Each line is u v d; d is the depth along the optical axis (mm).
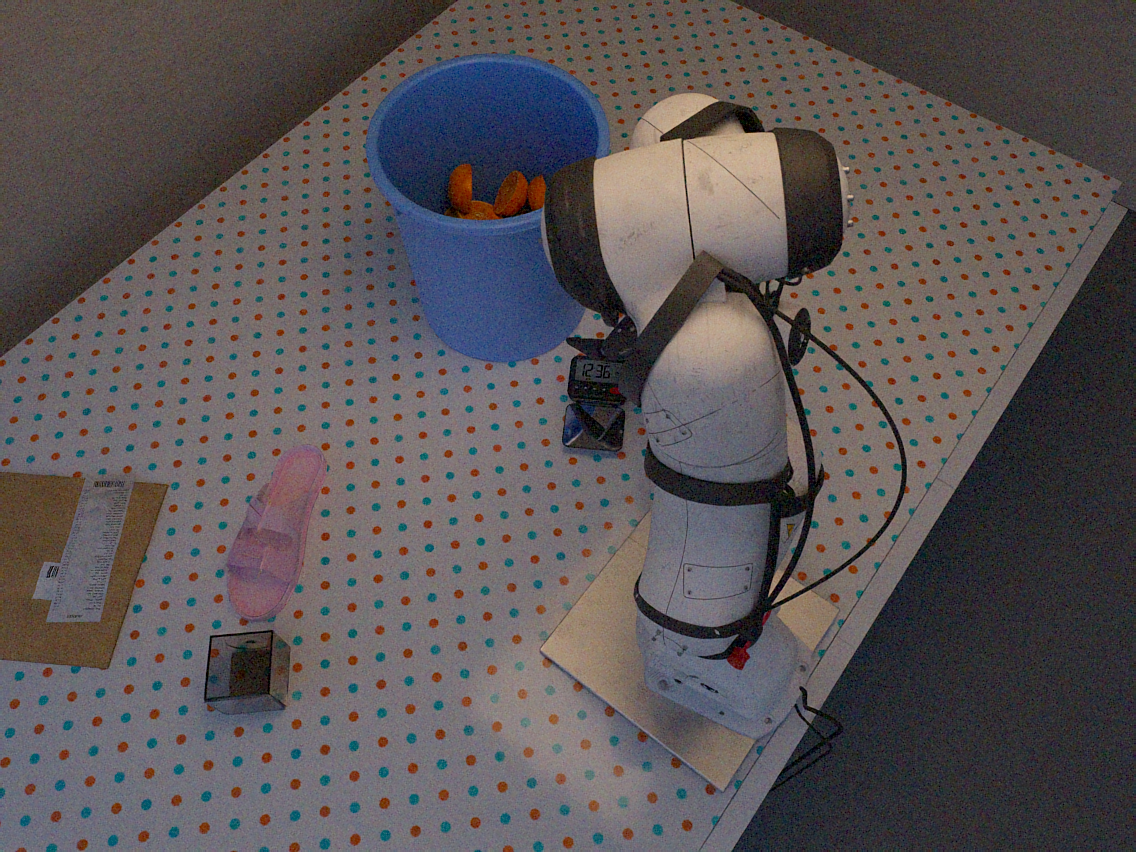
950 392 1331
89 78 1405
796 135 603
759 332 611
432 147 1283
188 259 1459
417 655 1145
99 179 1515
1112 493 2040
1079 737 1783
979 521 2008
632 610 1156
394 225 1492
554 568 1201
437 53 1698
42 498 1247
